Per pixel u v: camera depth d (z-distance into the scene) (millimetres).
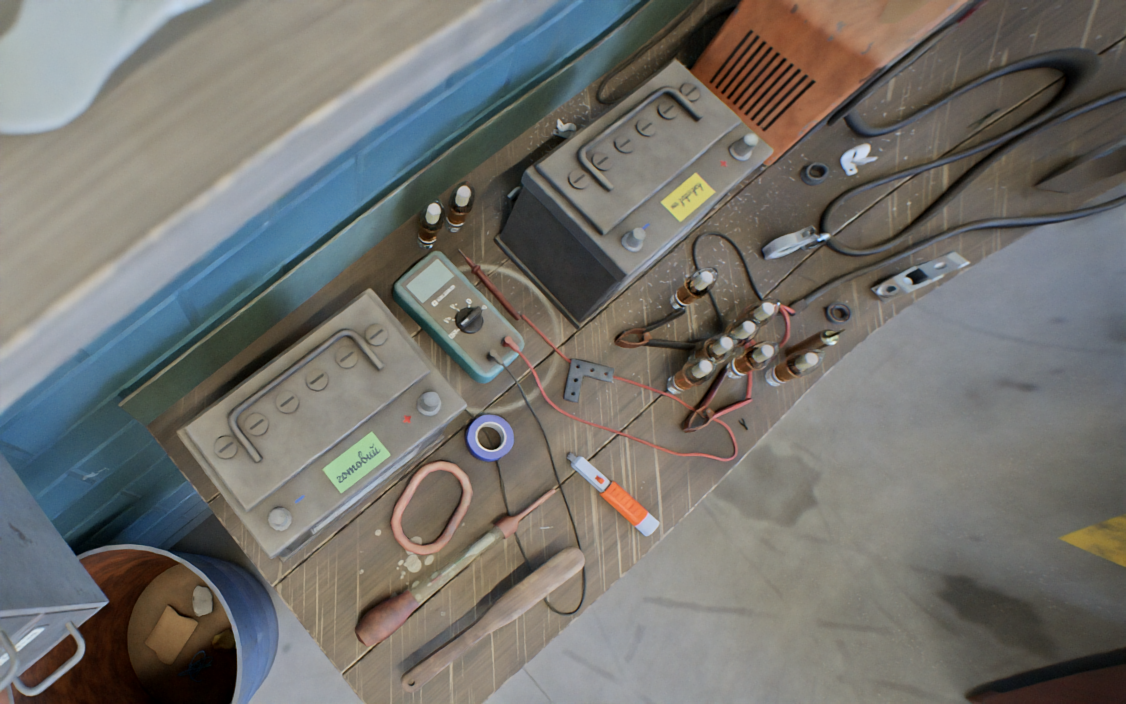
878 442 1639
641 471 827
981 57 920
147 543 1424
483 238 890
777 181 902
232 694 1530
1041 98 906
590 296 793
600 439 836
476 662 787
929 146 903
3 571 439
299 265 778
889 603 1563
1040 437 1636
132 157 180
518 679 1546
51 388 651
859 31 760
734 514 1610
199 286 686
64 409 698
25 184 179
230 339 808
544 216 762
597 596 799
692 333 861
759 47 811
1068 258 1715
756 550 1592
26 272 174
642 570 1589
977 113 908
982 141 901
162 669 1543
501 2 193
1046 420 1643
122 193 178
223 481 659
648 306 868
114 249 175
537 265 844
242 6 190
